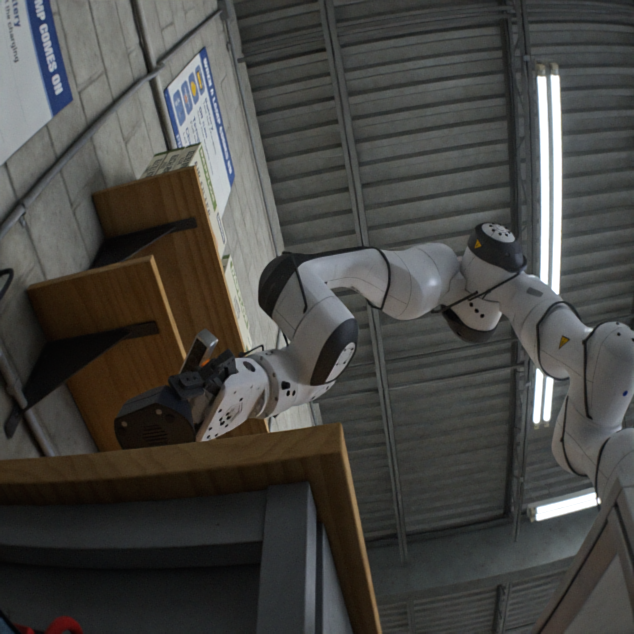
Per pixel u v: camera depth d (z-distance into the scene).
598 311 4.611
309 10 3.446
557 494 5.810
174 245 1.392
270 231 3.800
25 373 0.973
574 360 0.858
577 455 0.825
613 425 0.827
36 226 1.065
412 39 3.528
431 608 6.914
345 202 4.171
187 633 0.518
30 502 0.620
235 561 0.556
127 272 0.980
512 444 5.384
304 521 0.539
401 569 5.747
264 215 3.652
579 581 0.521
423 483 5.662
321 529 0.601
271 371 0.832
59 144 1.182
